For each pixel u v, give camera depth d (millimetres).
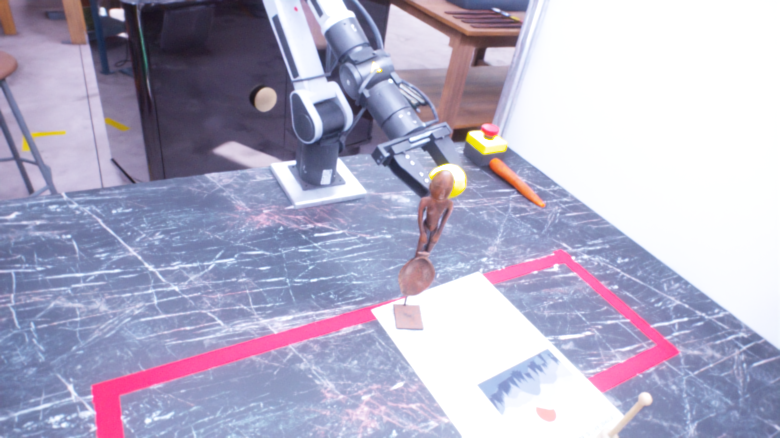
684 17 809
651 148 897
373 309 703
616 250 923
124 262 703
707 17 779
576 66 1009
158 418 526
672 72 841
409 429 561
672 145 863
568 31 1011
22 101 2617
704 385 684
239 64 1853
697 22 793
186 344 607
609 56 940
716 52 776
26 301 622
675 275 887
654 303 813
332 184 924
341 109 877
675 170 865
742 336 780
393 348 652
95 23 1718
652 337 746
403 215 907
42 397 524
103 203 802
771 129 729
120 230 756
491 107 2883
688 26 806
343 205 904
